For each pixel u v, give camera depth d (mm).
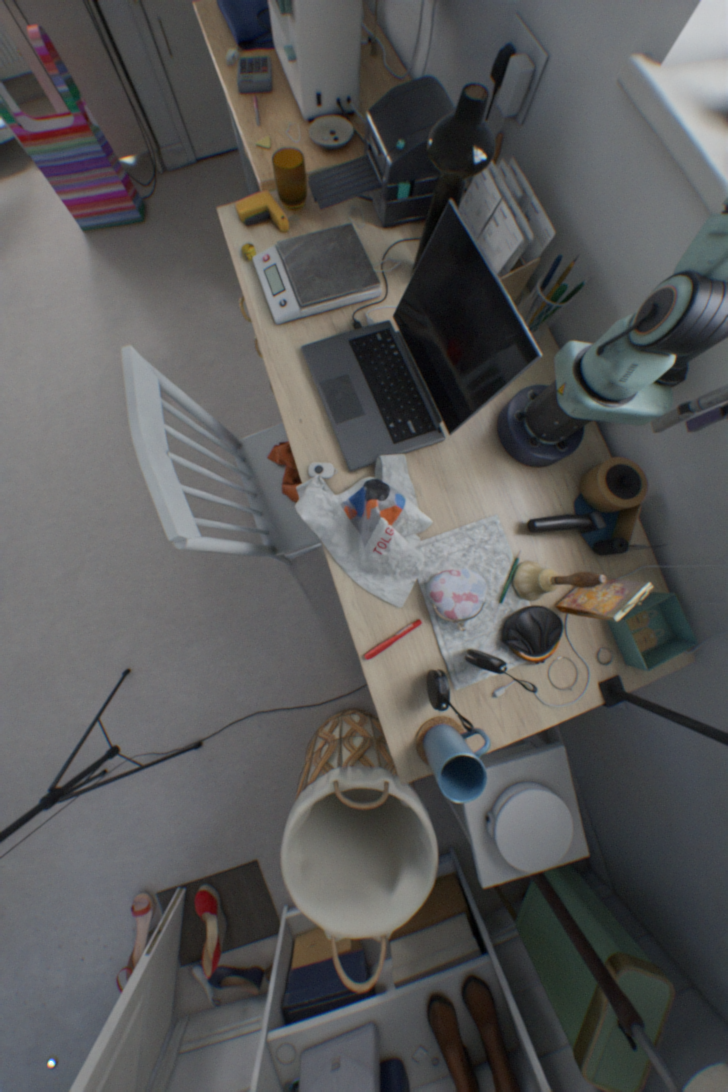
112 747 1010
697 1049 651
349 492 548
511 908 1005
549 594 547
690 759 608
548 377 608
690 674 563
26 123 1165
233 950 1072
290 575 1280
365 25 744
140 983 811
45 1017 1022
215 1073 871
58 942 1064
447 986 757
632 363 346
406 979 818
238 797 1156
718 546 460
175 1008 1038
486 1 492
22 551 1280
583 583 413
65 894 1090
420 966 837
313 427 585
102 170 1298
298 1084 713
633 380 361
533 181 547
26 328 1437
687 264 276
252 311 621
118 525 1301
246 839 1133
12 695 1195
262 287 630
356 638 533
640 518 580
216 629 1246
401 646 532
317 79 616
